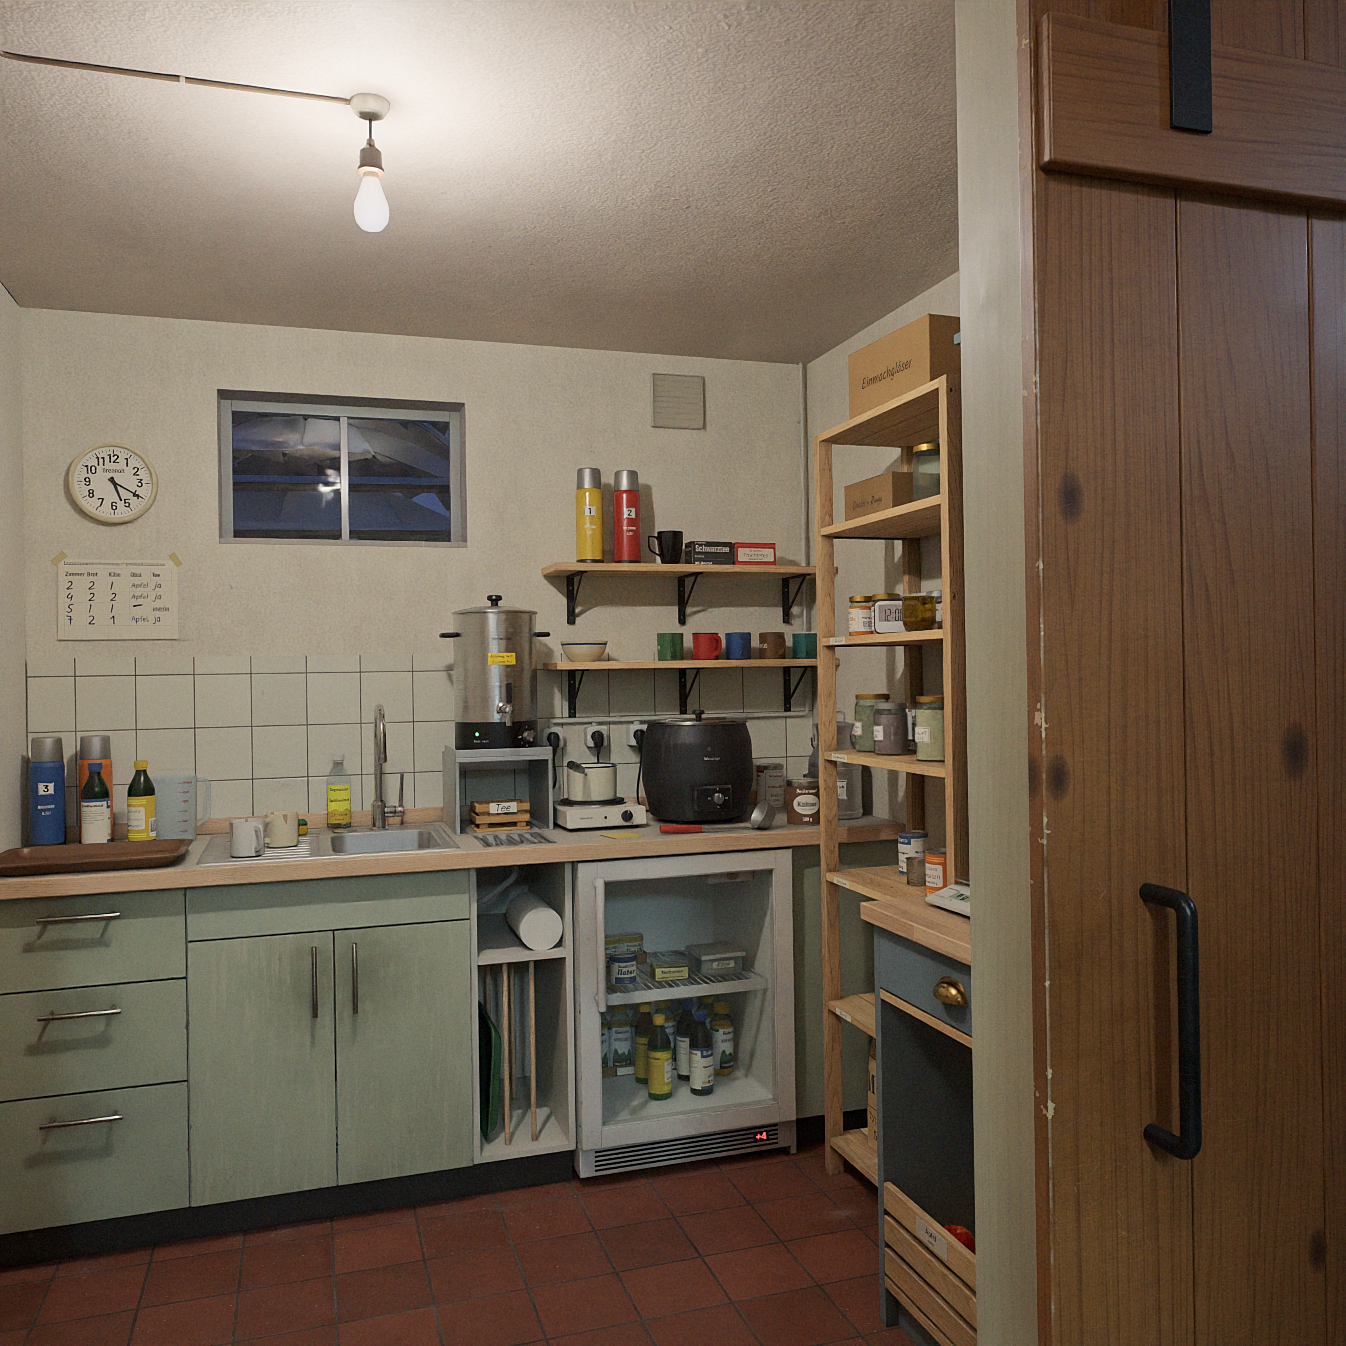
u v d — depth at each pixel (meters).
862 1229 2.720
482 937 3.121
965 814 2.425
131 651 3.161
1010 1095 1.000
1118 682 0.941
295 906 2.739
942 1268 2.103
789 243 2.709
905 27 1.801
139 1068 2.631
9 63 1.866
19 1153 2.554
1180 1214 0.956
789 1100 3.093
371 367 3.366
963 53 1.047
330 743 3.311
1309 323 1.009
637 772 3.596
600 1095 2.932
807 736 3.777
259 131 2.111
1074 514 0.929
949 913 2.215
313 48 1.835
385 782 3.358
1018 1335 0.994
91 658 3.120
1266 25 0.994
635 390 3.615
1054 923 0.920
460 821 3.401
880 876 2.945
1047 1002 0.918
